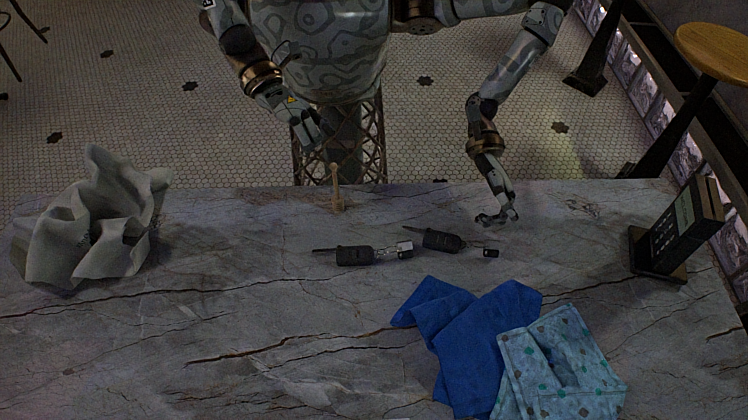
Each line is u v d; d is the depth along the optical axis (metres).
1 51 2.138
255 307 0.629
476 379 0.551
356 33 0.751
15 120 2.076
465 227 0.718
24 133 2.014
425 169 1.865
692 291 0.644
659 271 0.644
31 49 2.489
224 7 0.597
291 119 0.600
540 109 2.115
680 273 0.646
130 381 0.559
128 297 0.635
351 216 0.731
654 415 0.534
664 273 0.646
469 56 2.383
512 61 0.688
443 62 2.345
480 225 0.721
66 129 2.026
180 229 0.712
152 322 0.612
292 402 0.549
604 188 0.771
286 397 0.553
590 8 2.534
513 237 0.706
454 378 0.555
